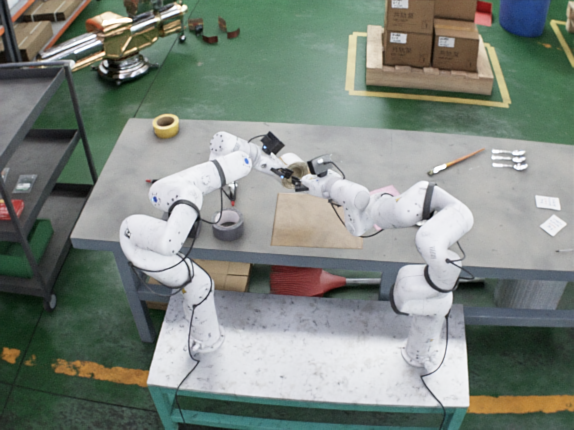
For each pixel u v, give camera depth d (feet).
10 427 7.337
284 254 6.813
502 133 11.575
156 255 5.465
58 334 8.480
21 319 8.668
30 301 8.919
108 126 12.084
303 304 7.049
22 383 7.857
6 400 7.642
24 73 8.544
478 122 11.837
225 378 6.369
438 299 5.764
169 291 7.631
